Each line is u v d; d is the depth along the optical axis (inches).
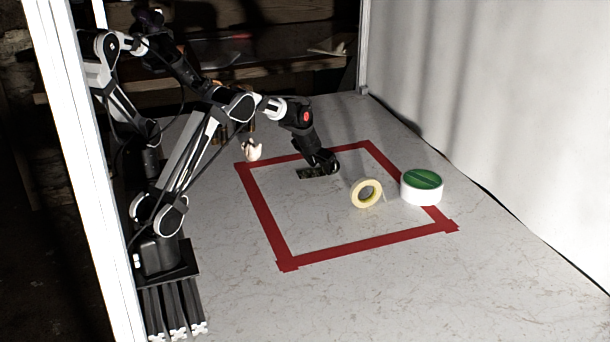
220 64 85.05
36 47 15.20
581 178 43.07
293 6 106.15
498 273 44.57
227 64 85.15
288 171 59.14
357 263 45.71
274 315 40.54
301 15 107.66
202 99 43.58
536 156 47.42
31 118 102.43
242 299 42.02
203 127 41.15
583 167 42.67
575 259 45.37
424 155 62.24
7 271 95.17
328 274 44.51
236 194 55.13
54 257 98.48
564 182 44.76
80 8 89.62
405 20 64.96
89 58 45.79
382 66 73.57
